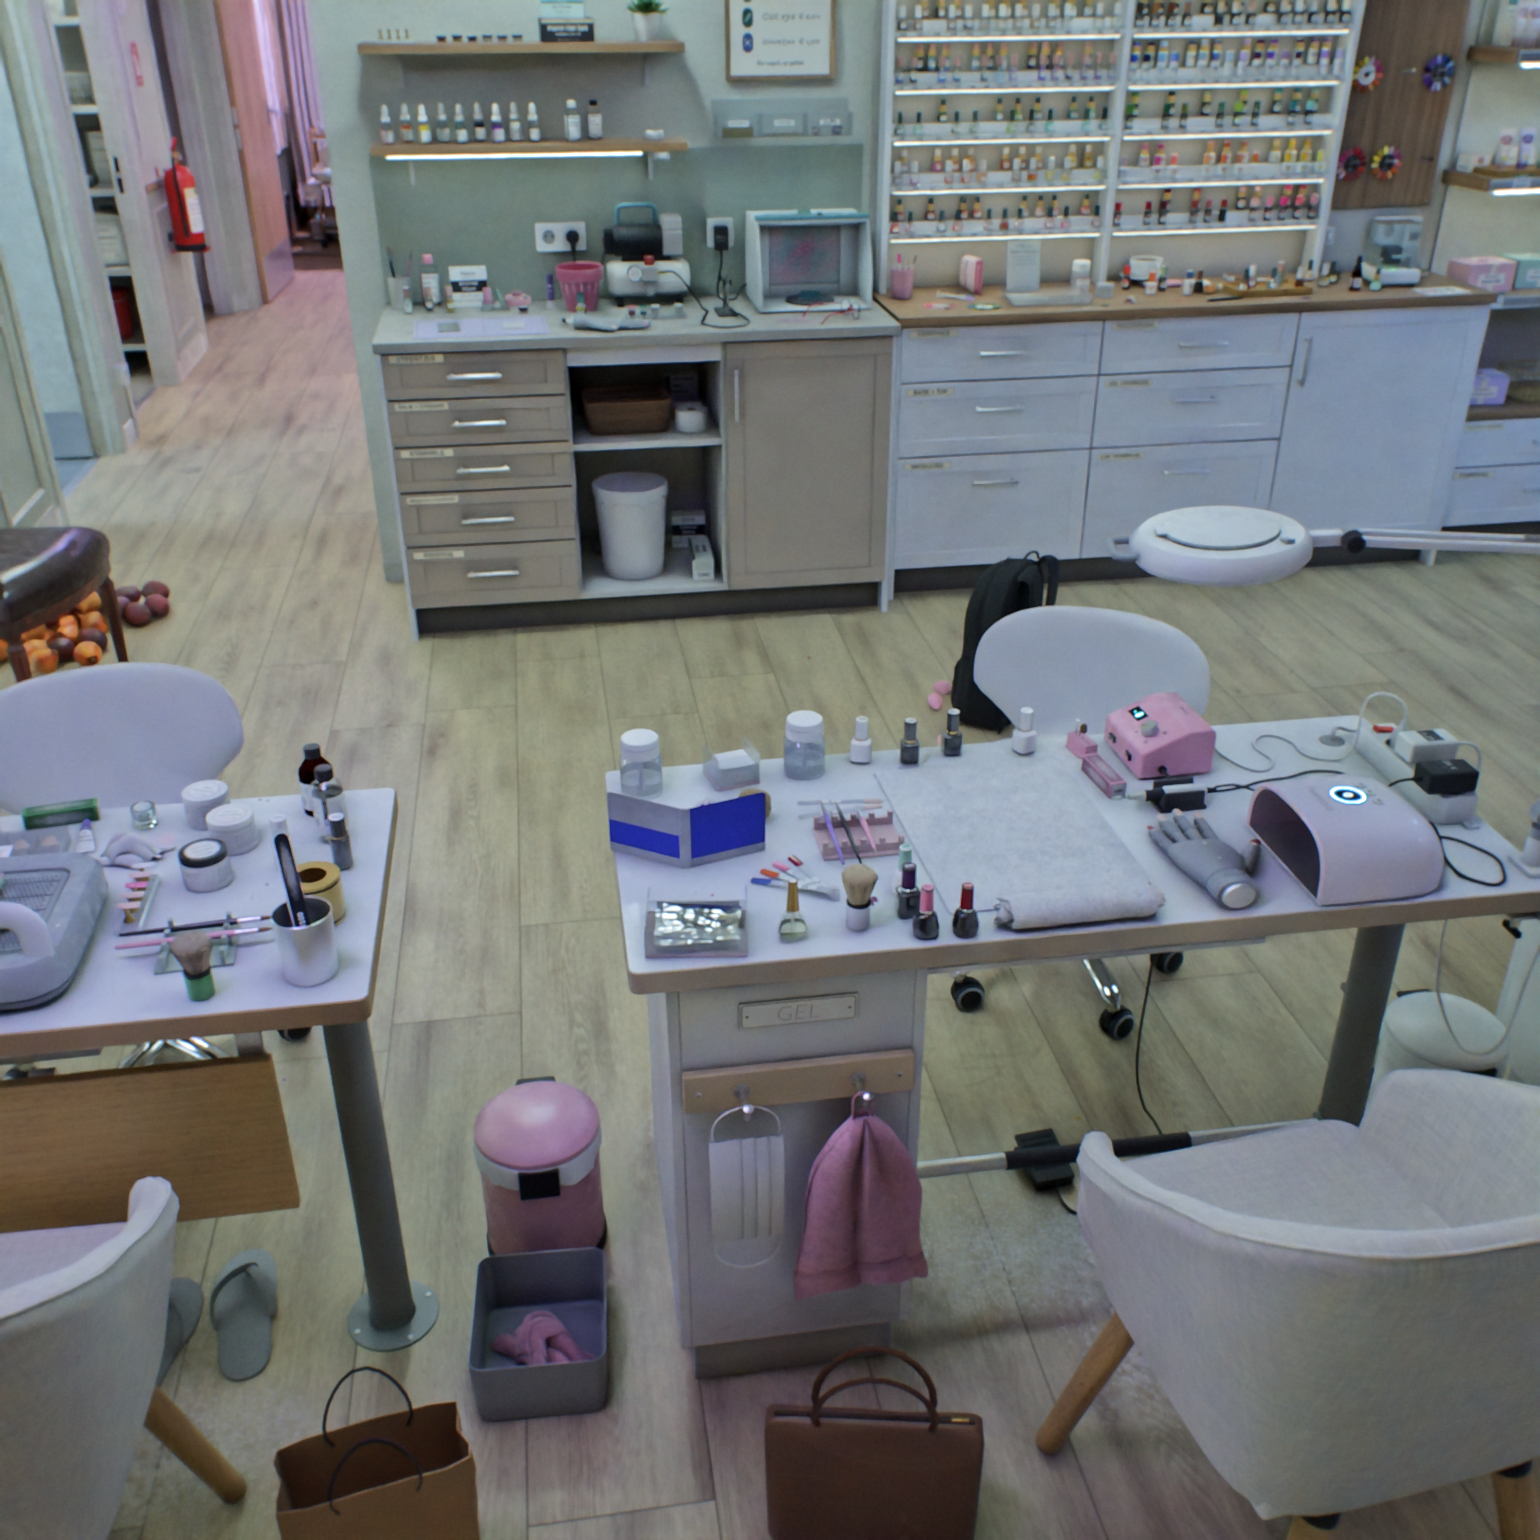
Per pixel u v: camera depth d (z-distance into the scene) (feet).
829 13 14.593
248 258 29.442
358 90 14.322
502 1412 6.927
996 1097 8.933
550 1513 6.550
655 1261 7.811
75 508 18.827
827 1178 6.310
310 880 6.158
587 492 16.438
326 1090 9.018
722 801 6.417
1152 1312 5.318
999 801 6.979
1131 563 16.469
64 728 8.589
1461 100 15.957
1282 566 5.605
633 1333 7.401
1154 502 15.959
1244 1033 9.465
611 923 10.583
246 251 29.379
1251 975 10.010
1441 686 14.019
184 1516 6.557
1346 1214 5.908
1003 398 15.169
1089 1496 6.614
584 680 14.227
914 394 14.997
